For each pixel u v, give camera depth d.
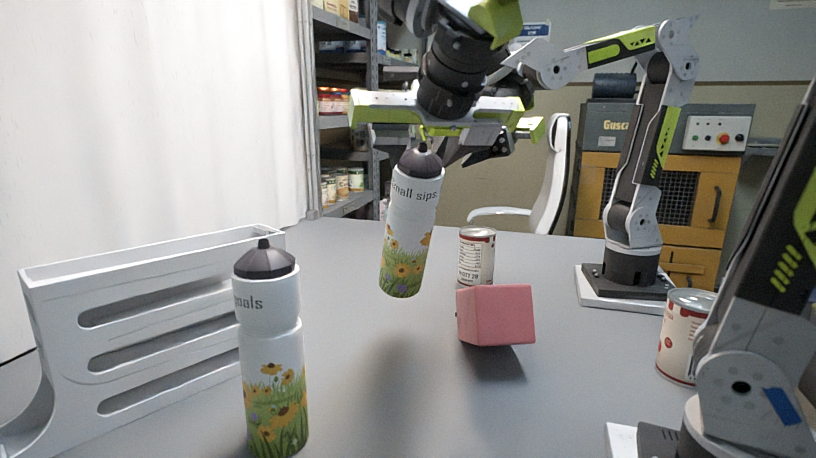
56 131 0.680
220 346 0.568
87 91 0.712
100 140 0.737
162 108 0.840
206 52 0.954
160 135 0.844
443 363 0.627
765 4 2.381
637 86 2.639
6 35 0.604
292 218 1.314
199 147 0.943
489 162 2.992
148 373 0.510
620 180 0.820
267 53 1.155
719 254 2.202
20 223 0.629
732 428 0.340
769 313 0.314
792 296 0.303
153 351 0.543
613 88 2.465
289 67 1.249
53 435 0.456
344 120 1.799
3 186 0.605
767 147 2.365
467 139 0.488
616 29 2.591
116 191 0.768
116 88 0.764
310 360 0.631
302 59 1.273
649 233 0.805
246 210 1.121
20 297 0.636
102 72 0.728
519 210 2.325
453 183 3.098
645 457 0.423
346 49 2.132
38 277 0.472
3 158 0.603
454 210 3.149
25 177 0.635
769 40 2.416
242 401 0.544
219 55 0.991
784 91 2.458
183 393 0.545
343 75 2.775
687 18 0.711
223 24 0.994
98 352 0.469
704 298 0.592
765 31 2.411
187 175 0.926
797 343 0.311
